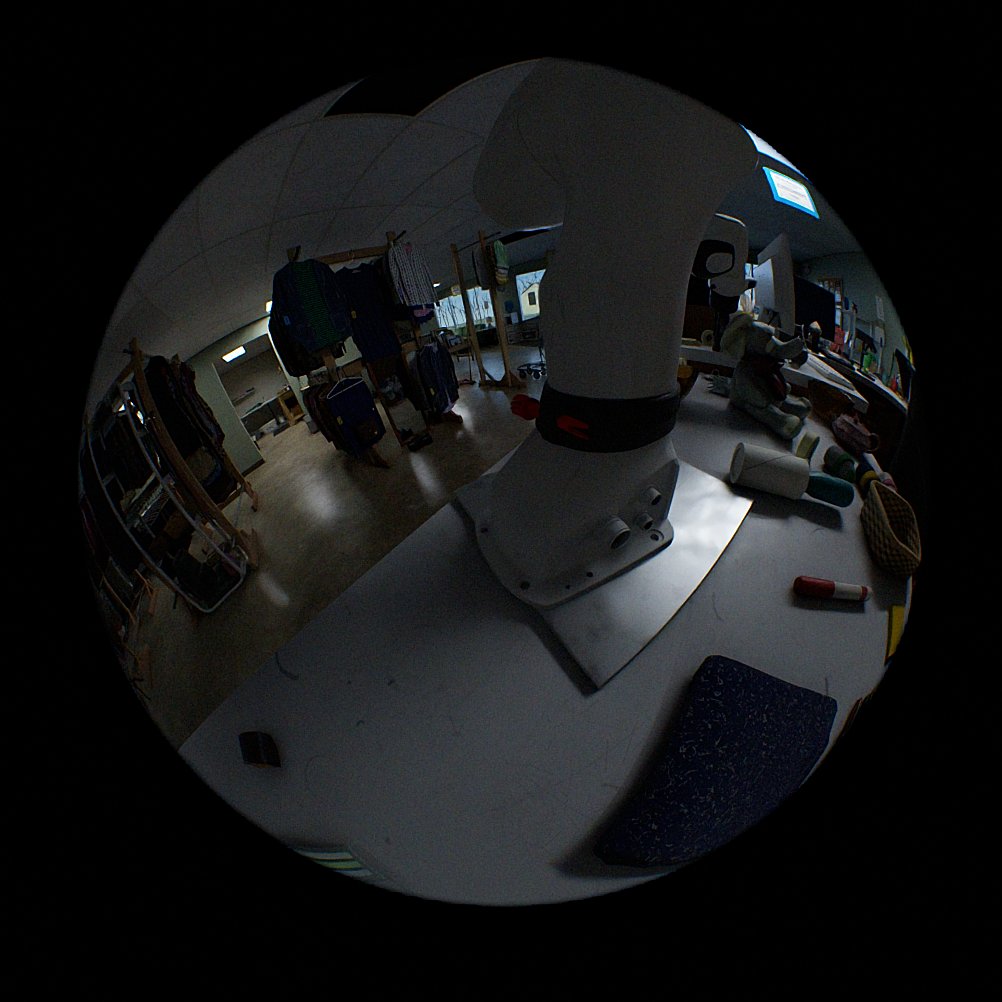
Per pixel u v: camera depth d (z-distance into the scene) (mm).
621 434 157
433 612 211
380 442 2782
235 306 1676
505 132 68
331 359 1704
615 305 115
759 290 509
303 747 102
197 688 514
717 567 184
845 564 113
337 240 1666
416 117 382
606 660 146
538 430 205
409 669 169
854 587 81
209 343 2032
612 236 87
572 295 123
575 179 69
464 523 298
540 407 183
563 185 93
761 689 78
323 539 1575
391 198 1280
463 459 2080
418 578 244
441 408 2515
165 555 865
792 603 126
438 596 224
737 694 84
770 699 69
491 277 2547
